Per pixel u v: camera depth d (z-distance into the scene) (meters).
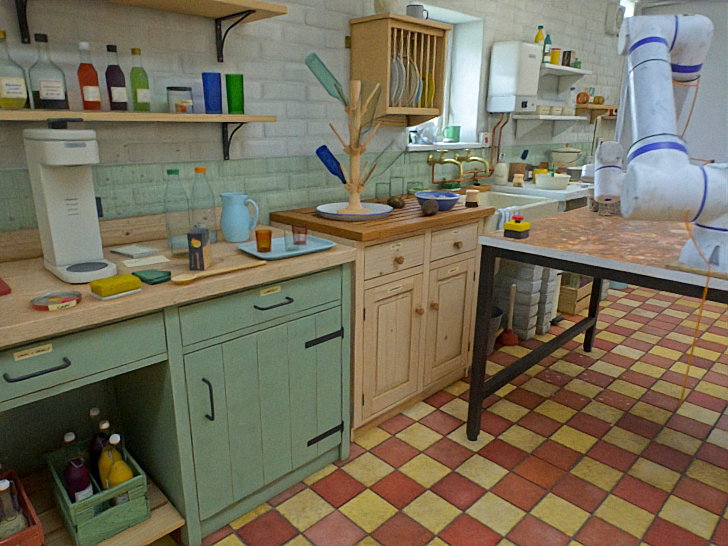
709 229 1.426
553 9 3.483
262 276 1.505
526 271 3.020
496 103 3.107
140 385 1.640
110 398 1.886
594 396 2.498
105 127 1.692
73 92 1.609
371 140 2.555
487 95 3.165
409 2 2.535
